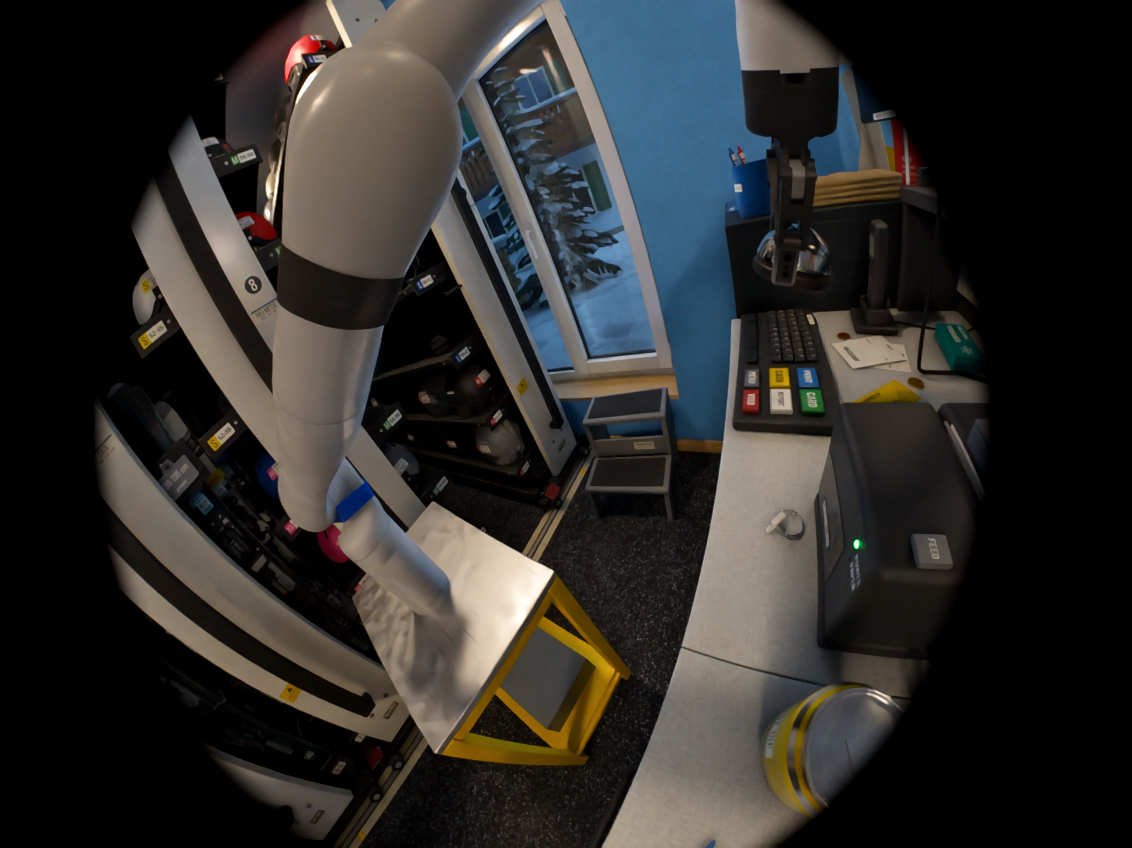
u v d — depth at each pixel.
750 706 0.154
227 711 0.496
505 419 1.507
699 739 0.154
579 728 0.640
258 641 0.495
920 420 0.122
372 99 0.080
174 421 0.631
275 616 0.572
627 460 1.290
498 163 1.156
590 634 0.558
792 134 0.129
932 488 0.095
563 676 0.694
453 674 0.368
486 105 1.001
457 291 1.300
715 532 0.279
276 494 0.727
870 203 0.294
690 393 1.238
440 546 0.598
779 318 0.462
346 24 0.545
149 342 0.383
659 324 1.274
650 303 1.236
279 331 0.152
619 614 0.989
